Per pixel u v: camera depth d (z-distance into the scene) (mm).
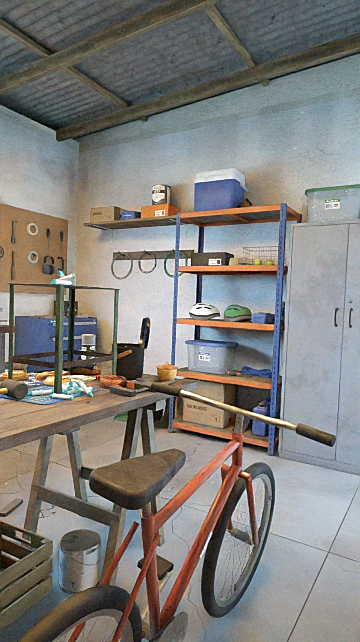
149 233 4167
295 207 3419
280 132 3466
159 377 1875
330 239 2878
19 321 4004
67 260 4576
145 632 1112
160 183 4085
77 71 3339
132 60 3223
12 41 2999
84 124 4138
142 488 835
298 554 1903
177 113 3967
